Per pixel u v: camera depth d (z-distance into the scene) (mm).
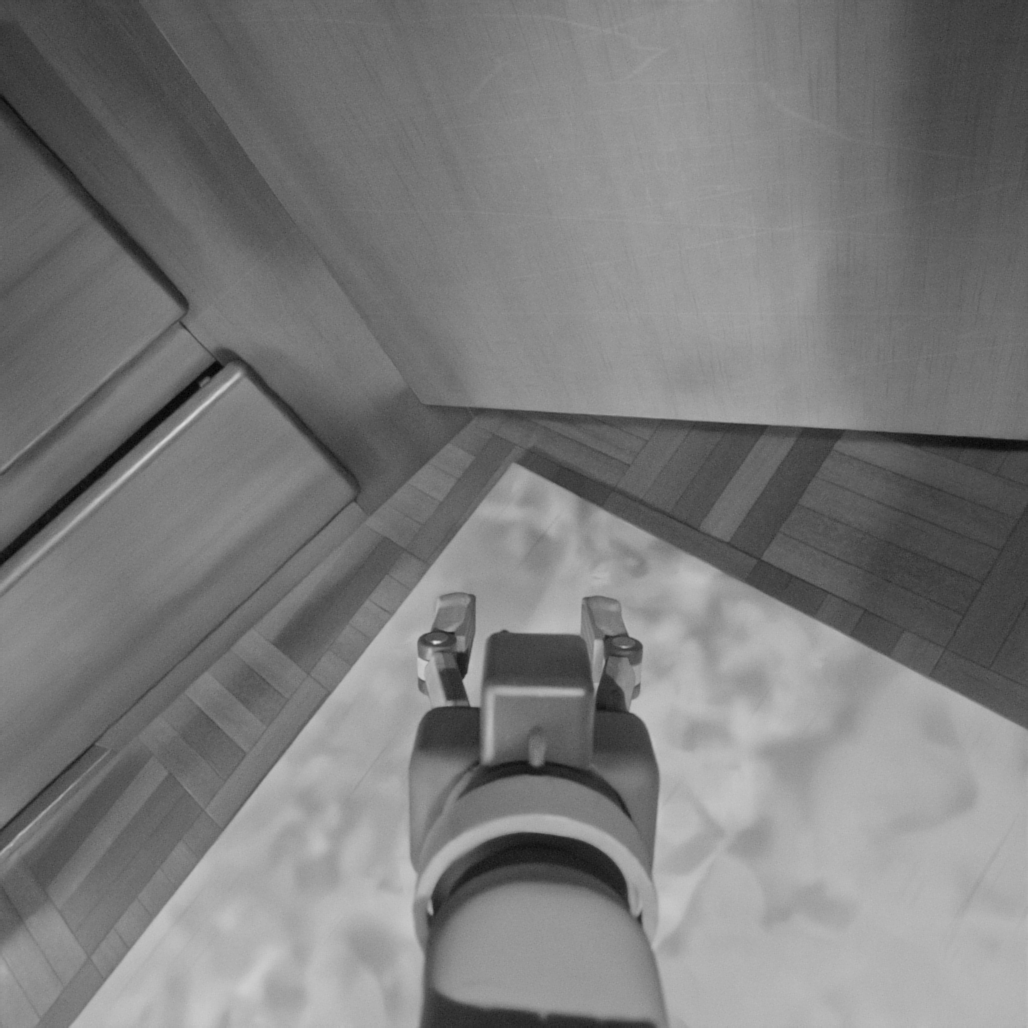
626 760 175
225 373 508
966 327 323
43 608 511
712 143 284
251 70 318
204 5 298
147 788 626
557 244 351
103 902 592
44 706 554
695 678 506
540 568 581
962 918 404
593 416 652
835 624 510
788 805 454
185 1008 515
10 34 364
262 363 536
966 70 238
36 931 599
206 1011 510
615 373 420
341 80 309
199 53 318
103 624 547
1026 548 494
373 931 498
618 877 155
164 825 605
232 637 658
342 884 519
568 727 165
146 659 587
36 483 486
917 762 443
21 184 380
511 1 261
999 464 524
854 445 564
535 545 591
